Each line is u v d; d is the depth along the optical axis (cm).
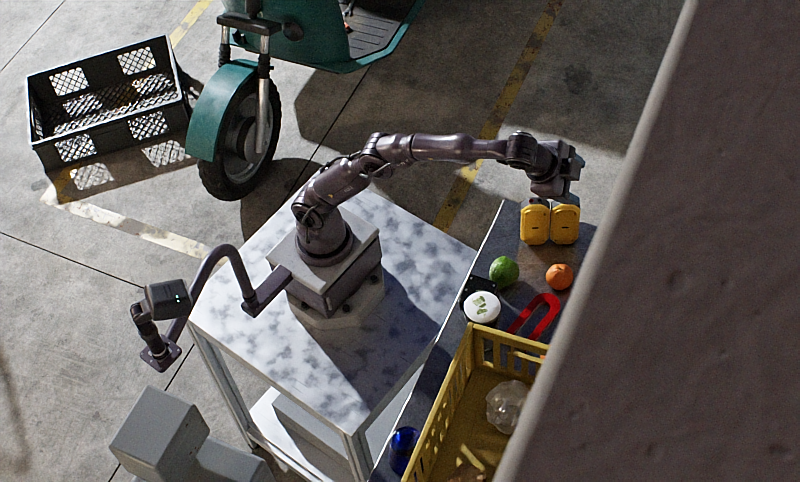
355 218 223.0
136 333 321.8
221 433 297.2
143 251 342.0
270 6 322.4
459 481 183.4
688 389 24.9
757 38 32.3
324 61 345.7
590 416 24.8
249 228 343.5
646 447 24.1
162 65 395.5
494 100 368.8
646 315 26.4
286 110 376.0
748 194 28.4
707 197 28.5
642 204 28.6
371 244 221.2
